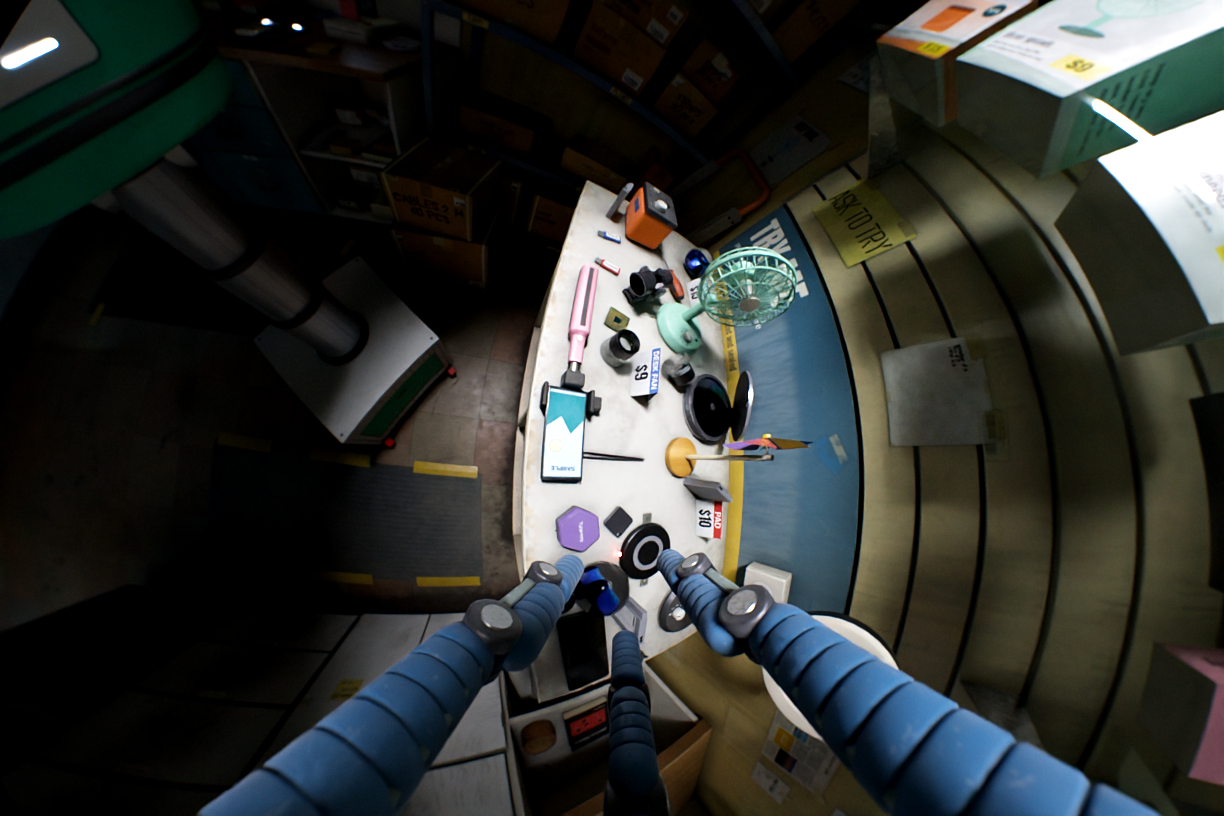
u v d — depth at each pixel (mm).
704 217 632
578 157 630
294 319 196
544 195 794
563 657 211
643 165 737
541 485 255
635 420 346
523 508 239
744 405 353
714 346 501
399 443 676
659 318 395
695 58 266
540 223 943
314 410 327
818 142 259
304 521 368
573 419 274
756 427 426
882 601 166
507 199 761
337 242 472
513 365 1015
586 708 370
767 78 318
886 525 196
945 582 110
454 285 845
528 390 957
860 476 255
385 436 602
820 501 293
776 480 371
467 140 434
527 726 281
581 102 514
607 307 345
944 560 119
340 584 402
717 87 345
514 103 437
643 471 342
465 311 890
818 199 287
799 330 357
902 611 143
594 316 329
